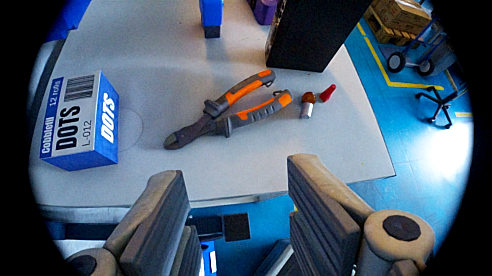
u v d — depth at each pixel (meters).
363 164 0.288
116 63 0.294
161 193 0.064
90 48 0.299
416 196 1.269
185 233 0.084
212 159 0.257
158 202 0.060
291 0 0.224
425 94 1.606
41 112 0.243
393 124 1.495
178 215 0.070
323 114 0.313
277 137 0.284
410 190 1.281
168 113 0.274
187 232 0.085
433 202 1.270
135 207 0.058
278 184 0.257
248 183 0.252
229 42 0.346
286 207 1.118
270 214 1.089
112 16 0.335
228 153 0.264
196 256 0.085
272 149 0.276
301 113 0.294
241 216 0.204
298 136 0.290
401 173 1.325
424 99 1.693
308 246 0.073
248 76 0.321
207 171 0.250
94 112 0.199
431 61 1.672
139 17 0.342
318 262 0.065
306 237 0.077
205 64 0.318
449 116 1.545
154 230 0.050
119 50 0.305
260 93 0.311
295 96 0.319
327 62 0.324
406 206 1.227
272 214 1.091
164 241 0.055
